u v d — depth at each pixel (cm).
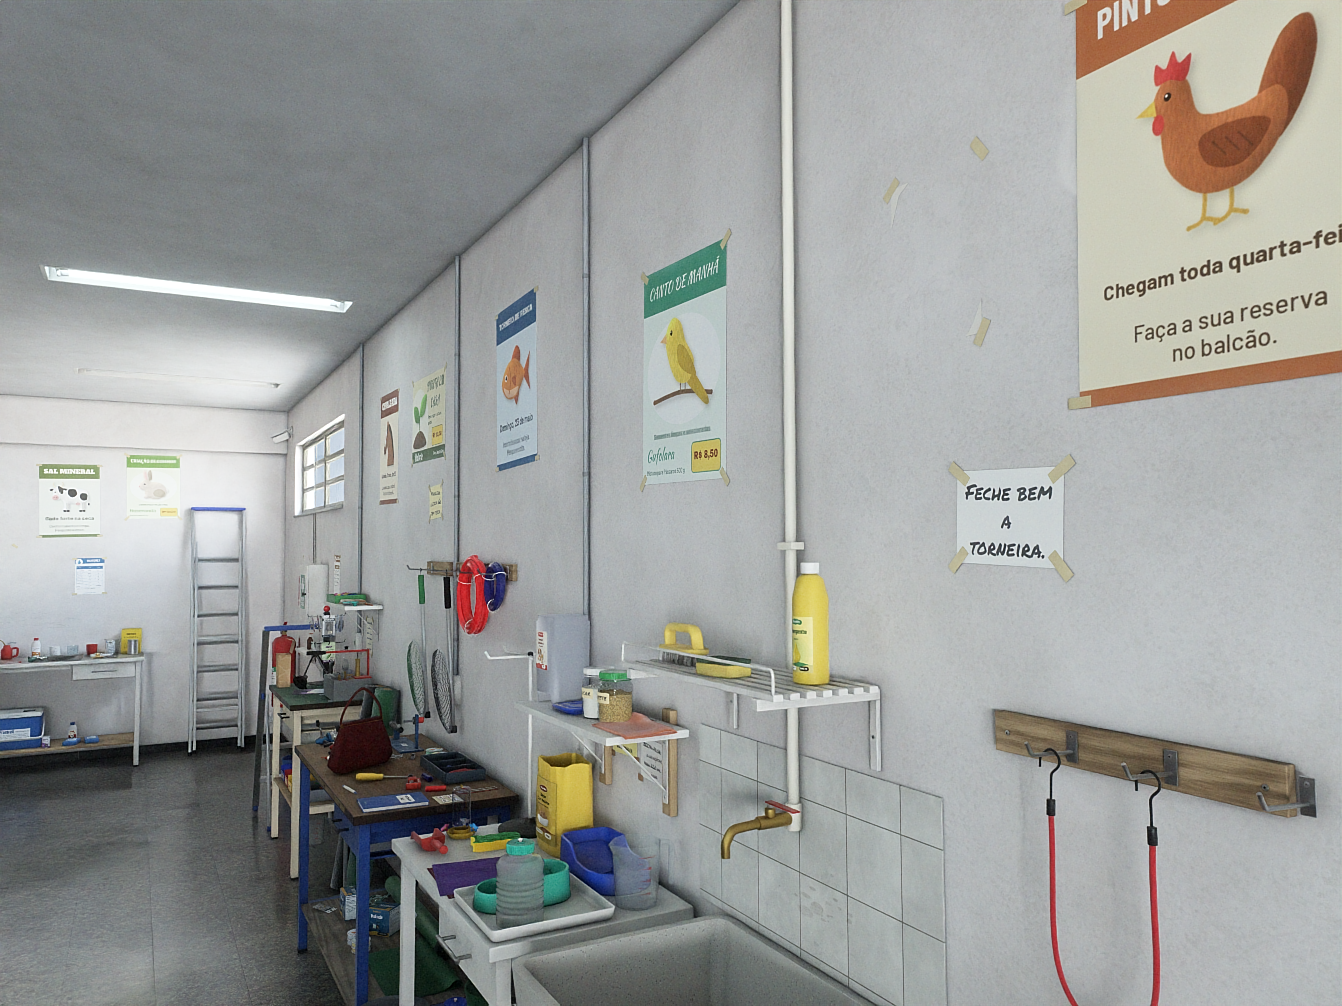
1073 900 141.2
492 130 292.2
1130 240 134.7
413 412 482.5
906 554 172.6
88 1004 372.5
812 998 189.4
